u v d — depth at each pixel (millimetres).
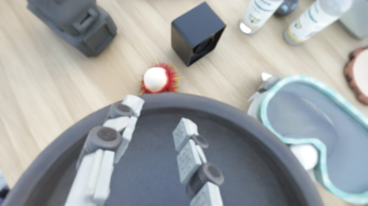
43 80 214
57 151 111
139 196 176
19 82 212
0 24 228
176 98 123
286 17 261
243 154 155
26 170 107
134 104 96
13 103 205
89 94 214
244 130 126
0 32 225
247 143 146
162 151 176
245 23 234
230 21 253
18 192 103
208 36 179
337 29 262
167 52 234
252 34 250
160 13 248
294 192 123
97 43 211
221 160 170
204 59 236
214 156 171
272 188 145
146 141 167
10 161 191
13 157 192
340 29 262
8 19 230
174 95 124
